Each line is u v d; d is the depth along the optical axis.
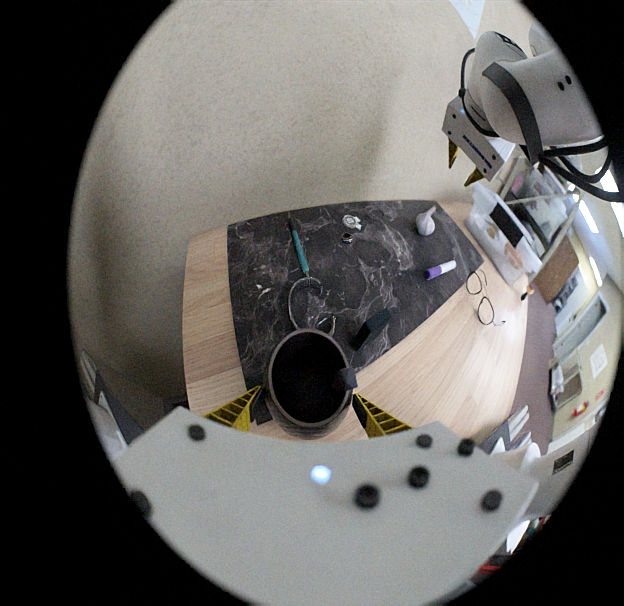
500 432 0.149
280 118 0.224
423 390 0.215
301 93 0.211
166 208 0.181
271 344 0.198
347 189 0.410
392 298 0.290
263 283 0.240
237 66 0.127
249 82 0.156
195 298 0.193
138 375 0.283
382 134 0.344
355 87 0.241
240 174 0.249
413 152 0.426
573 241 2.079
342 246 0.327
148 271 0.203
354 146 0.336
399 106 0.305
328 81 0.215
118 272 0.128
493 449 0.130
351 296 0.271
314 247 0.307
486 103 0.084
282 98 0.202
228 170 0.230
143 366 0.292
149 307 0.239
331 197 0.402
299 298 0.245
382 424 0.087
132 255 0.153
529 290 0.424
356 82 0.235
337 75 0.213
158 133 0.101
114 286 0.124
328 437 0.159
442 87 0.294
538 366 1.537
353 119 0.289
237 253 0.255
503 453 0.107
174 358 0.400
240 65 0.128
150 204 0.150
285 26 0.116
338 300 0.261
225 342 0.181
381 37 0.175
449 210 0.653
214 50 0.086
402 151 0.406
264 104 0.194
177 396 0.555
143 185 0.121
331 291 0.266
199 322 0.179
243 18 0.074
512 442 0.831
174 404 0.557
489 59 0.057
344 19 0.136
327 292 0.263
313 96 0.224
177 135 0.131
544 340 2.042
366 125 0.311
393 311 0.276
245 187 0.270
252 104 0.183
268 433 0.143
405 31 0.169
